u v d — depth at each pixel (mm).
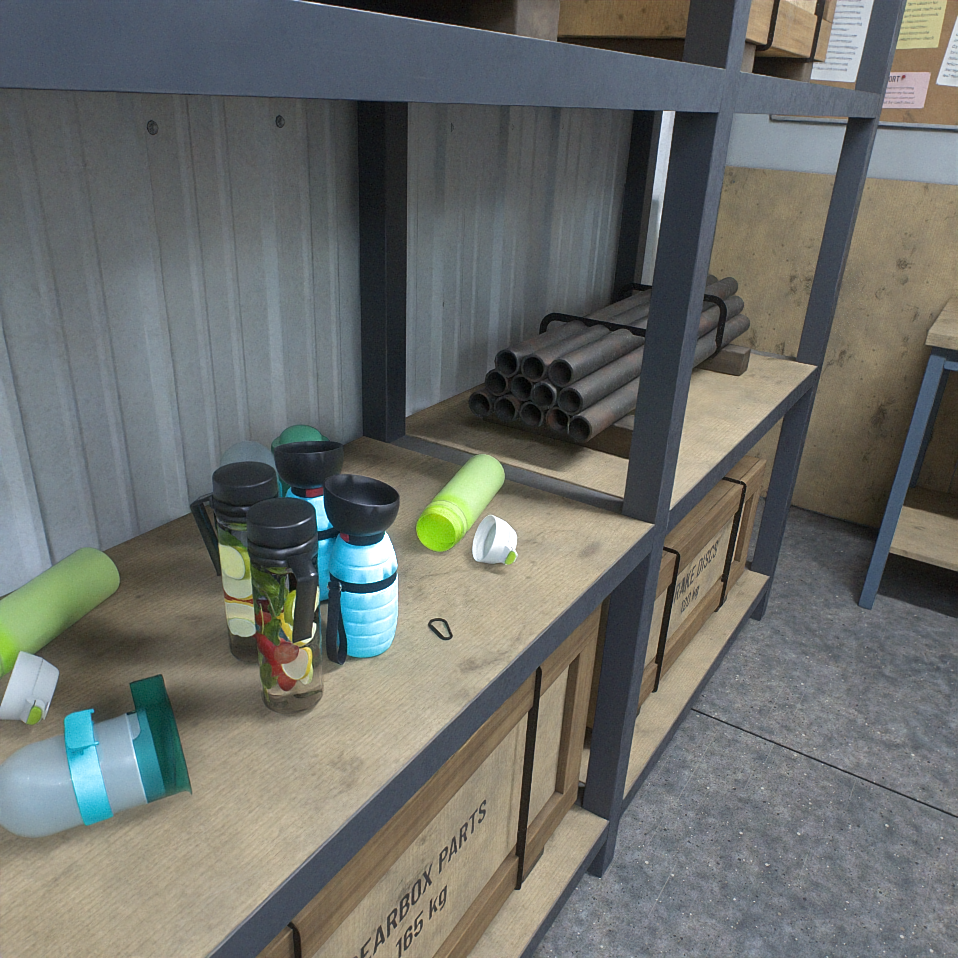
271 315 1348
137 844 721
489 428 1659
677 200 1125
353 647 960
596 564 1193
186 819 748
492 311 1924
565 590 1126
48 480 1101
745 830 1791
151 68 399
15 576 1099
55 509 1121
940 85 2543
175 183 1141
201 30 416
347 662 963
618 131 2228
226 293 1266
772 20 1318
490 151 1753
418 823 992
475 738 1072
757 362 2180
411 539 1234
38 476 1088
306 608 799
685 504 1434
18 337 1016
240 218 1250
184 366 1237
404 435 1613
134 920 656
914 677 2307
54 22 356
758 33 1283
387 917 1029
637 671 1464
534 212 1974
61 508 1129
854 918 1608
